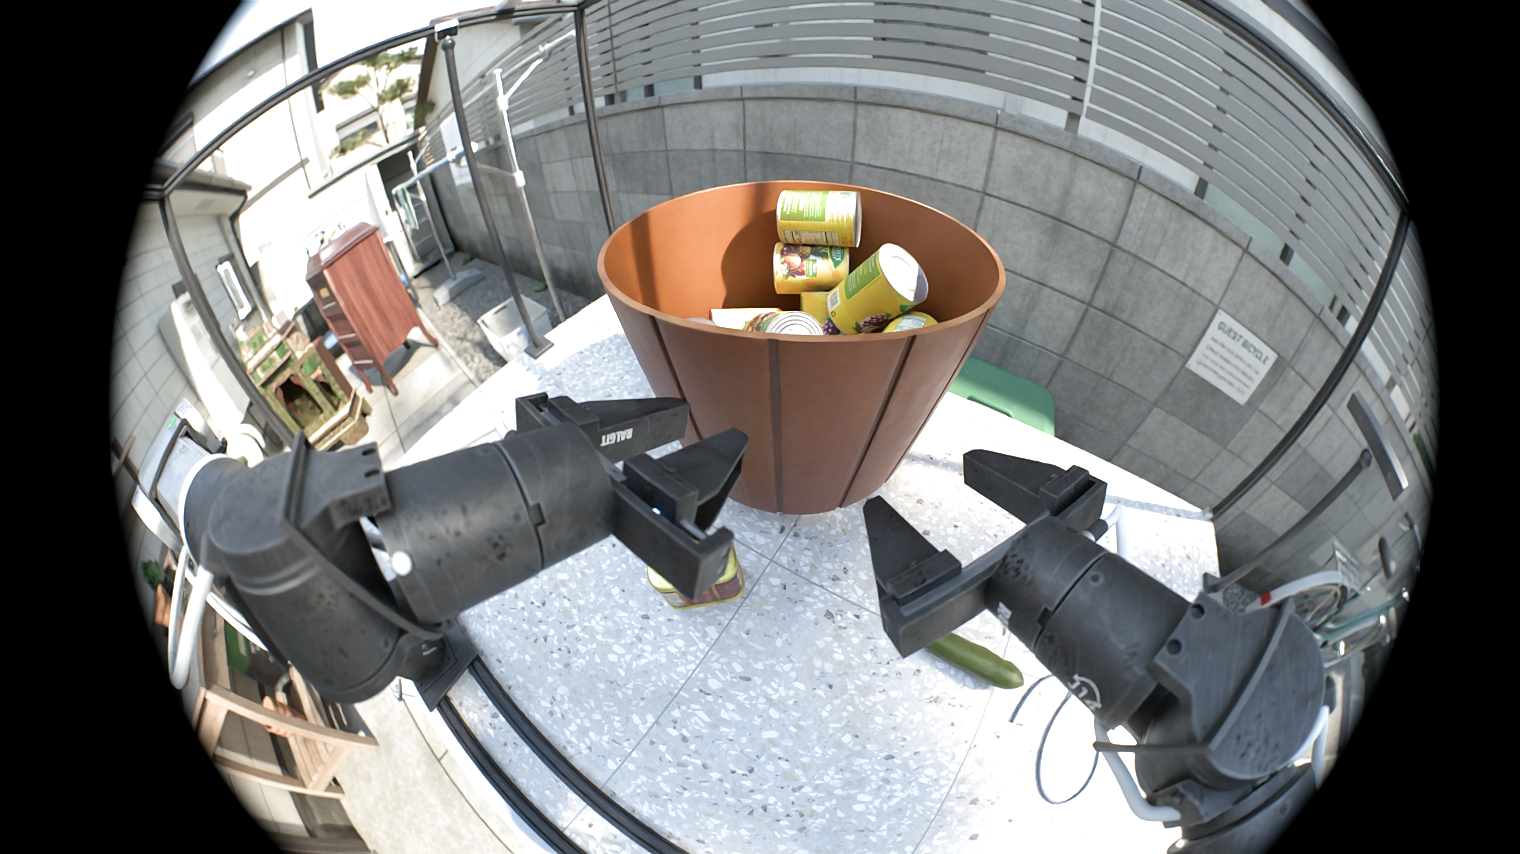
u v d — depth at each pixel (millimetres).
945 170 845
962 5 510
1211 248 467
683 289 494
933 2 541
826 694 331
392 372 1939
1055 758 226
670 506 140
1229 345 536
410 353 2097
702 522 170
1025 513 186
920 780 248
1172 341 683
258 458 755
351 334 1389
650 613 396
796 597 415
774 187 483
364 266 1331
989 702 300
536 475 117
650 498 146
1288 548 464
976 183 820
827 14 693
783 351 214
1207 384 644
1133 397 858
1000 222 850
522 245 2502
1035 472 192
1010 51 539
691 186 1342
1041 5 397
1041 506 171
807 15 717
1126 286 711
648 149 1313
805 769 270
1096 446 1041
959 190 860
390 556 65
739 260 537
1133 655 67
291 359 928
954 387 922
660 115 1170
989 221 867
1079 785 186
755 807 238
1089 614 90
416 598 69
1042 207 750
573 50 1110
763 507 417
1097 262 735
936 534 465
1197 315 587
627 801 230
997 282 273
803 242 473
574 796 221
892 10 609
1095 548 112
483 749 230
